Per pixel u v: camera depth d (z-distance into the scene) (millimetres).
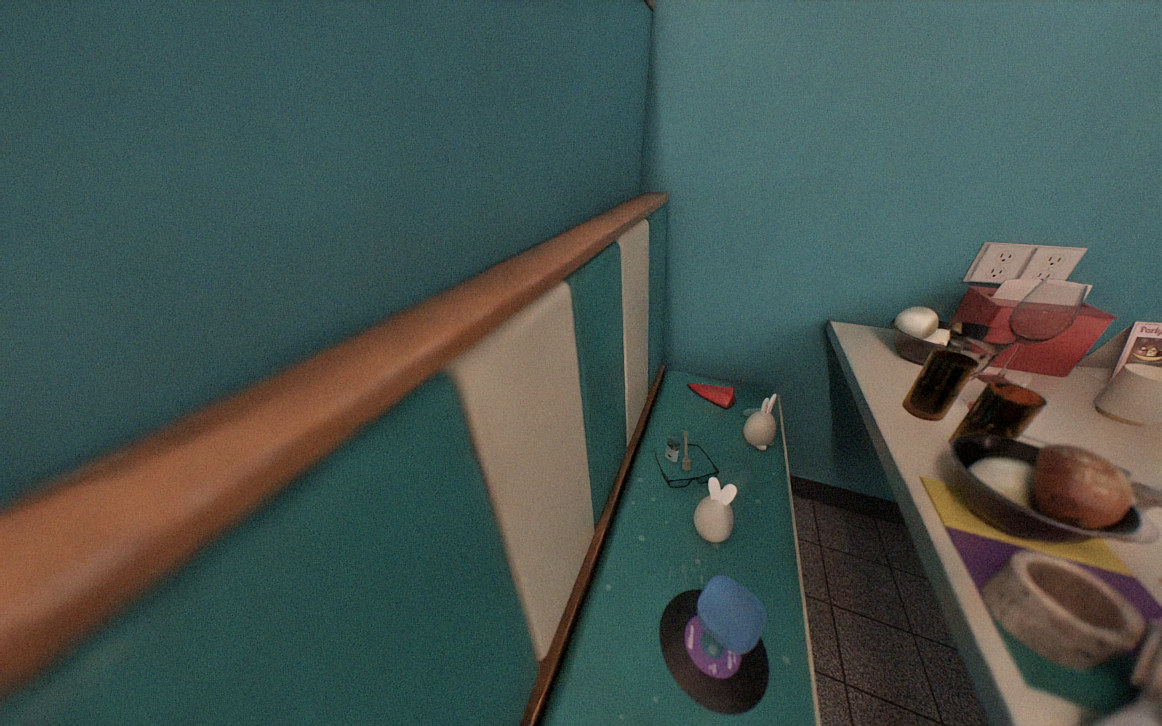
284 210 248
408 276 357
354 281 306
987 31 743
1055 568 403
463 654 359
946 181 869
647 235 901
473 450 341
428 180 358
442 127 362
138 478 166
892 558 1230
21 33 149
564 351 507
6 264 156
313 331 282
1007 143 804
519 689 492
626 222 714
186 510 154
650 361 1127
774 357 1225
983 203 863
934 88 807
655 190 1121
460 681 360
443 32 342
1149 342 766
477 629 378
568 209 674
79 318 176
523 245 549
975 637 393
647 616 646
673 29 927
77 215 170
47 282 166
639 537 775
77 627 131
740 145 987
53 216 164
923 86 811
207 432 193
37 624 122
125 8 172
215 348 227
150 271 195
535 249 521
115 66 172
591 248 554
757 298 1157
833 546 1269
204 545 171
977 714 895
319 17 246
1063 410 725
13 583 127
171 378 211
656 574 708
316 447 202
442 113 359
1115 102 725
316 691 220
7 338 159
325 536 214
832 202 970
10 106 150
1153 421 665
